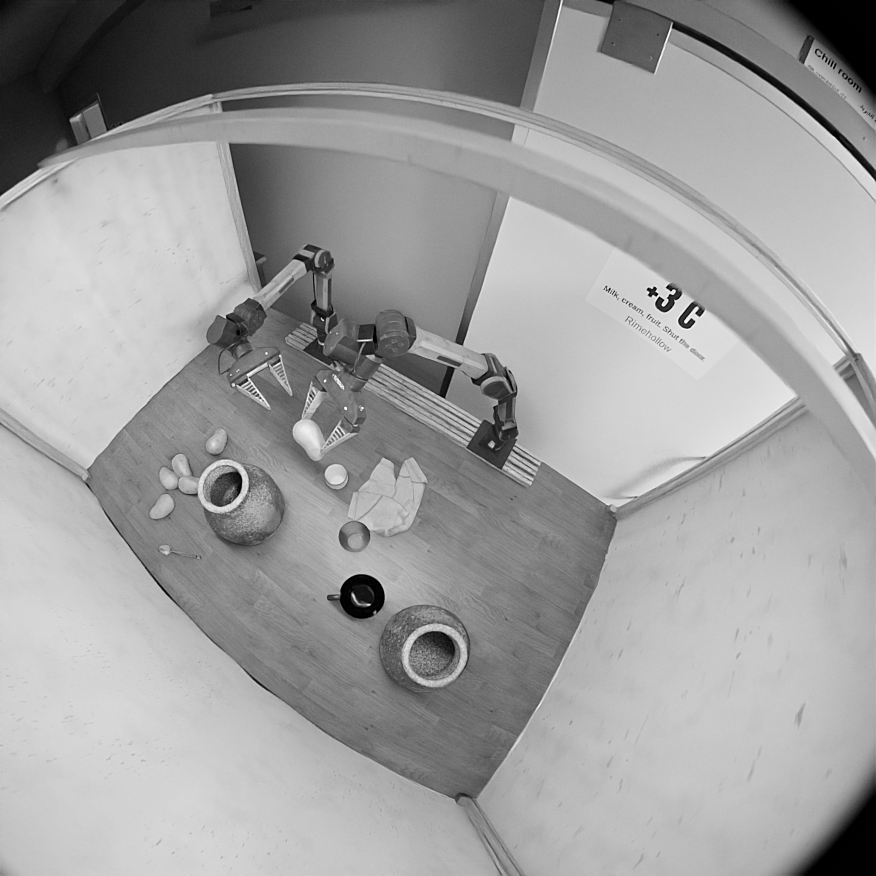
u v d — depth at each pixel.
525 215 0.715
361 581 0.875
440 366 1.595
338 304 1.690
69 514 0.646
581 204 0.088
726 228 0.293
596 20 0.229
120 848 0.094
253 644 0.783
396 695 0.749
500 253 0.851
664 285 0.607
